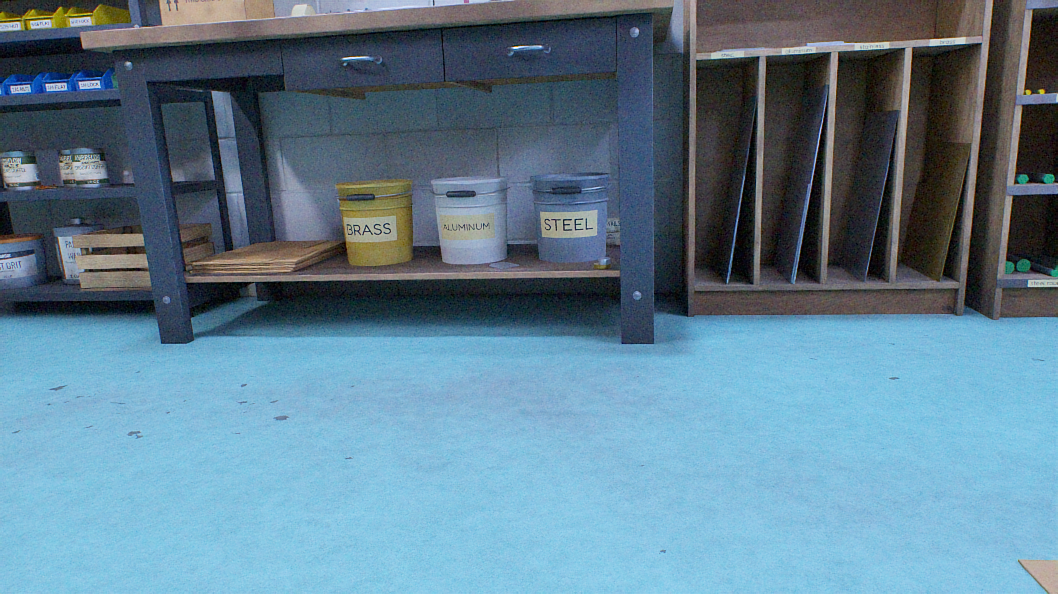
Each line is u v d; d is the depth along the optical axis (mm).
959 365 1687
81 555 1051
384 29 1849
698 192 2464
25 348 2210
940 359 1734
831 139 2049
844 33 2283
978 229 2130
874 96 2232
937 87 2230
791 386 1600
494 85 2493
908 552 968
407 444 1385
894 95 2056
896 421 1390
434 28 1869
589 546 1016
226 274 2180
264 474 1285
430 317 2370
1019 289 2047
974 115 1984
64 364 2021
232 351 2076
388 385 1726
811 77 2233
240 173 2634
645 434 1382
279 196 2706
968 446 1271
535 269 2035
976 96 1971
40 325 2504
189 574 992
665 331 2081
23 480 1304
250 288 2812
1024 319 2039
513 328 2188
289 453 1368
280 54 1931
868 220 2163
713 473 1214
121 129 2740
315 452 1368
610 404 1542
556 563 979
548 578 947
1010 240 2350
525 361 1862
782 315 2198
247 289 2815
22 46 2470
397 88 2274
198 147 2710
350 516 1127
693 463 1253
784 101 2356
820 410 1459
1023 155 2286
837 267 2381
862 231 2207
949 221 2078
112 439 1474
